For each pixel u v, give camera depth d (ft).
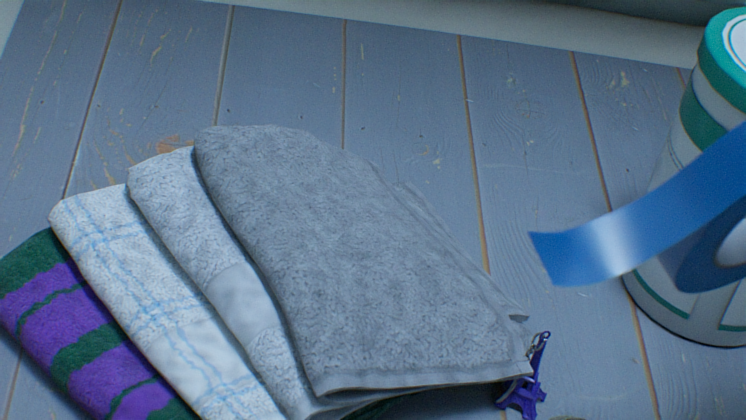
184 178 2.019
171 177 2.009
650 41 2.986
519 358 1.935
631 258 1.191
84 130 2.350
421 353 1.847
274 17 2.767
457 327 1.914
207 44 2.641
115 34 2.615
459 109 2.610
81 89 2.447
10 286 1.894
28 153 2.271
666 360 2.134
